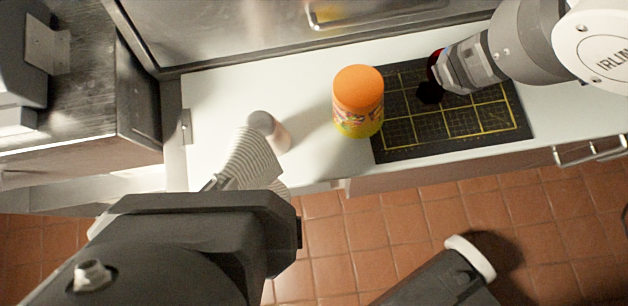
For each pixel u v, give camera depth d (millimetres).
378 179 911
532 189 1426
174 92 633
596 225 1372
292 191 1158
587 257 1346
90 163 611
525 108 550
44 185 1076
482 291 1190
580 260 1344
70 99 506
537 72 261
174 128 614
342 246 1429
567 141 535
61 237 1534
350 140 560
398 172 844
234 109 590
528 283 1338
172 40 567
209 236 173
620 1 153
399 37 600
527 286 1336
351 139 560
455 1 566
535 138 537
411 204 1451
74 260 134
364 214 1455
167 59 594
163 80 638
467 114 553
